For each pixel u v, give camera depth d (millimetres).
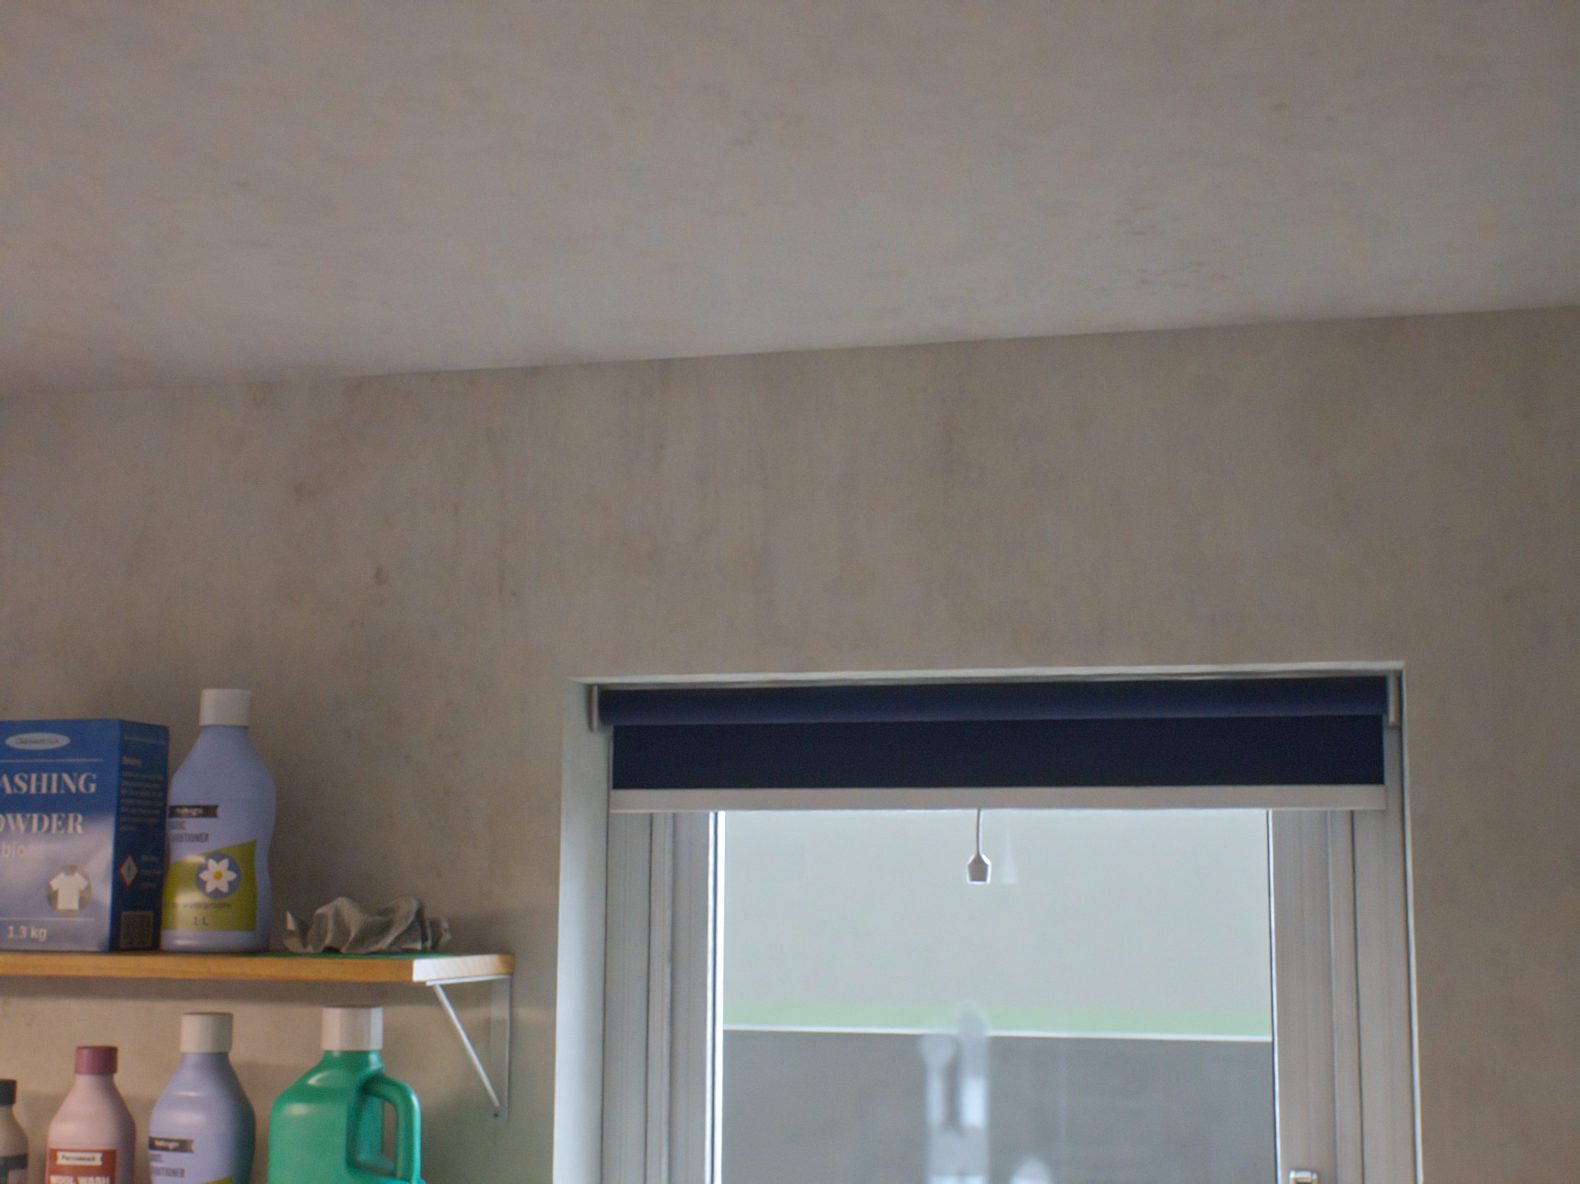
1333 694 2074
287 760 2266
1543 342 2007
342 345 2178
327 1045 2043
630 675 2184
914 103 1504
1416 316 2039
